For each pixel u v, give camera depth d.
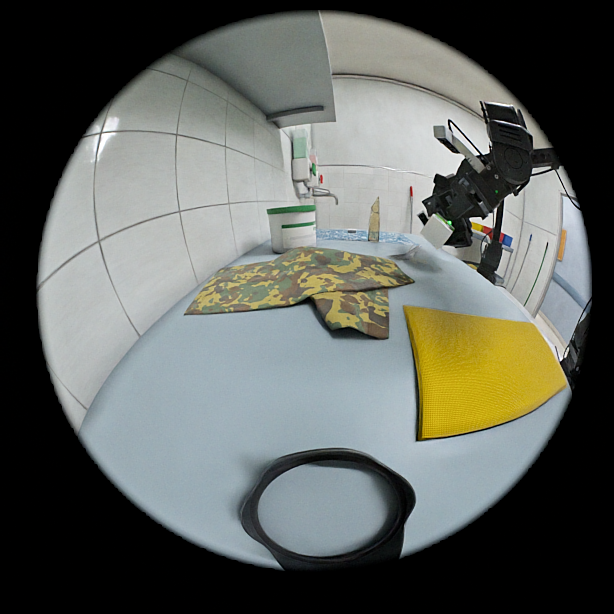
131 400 0.054
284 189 0.649
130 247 0.107
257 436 0.067
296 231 0.343
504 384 0.053
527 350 0.060
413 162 1.052
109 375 0.058
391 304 0.181
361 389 0.096
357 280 0.212
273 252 0.392
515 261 1.095
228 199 0.305
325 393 0.095
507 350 0.078
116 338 0.085
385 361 0.114
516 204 0.722
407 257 0.330
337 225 1.542
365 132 0.993
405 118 0.790
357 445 0.062
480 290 0.193
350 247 0.404
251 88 0.167
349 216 1.475
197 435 0.057
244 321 0.164
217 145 0.211
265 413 0.082
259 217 0.467
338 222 1.525
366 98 0.747
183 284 0.216
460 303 0.168
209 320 0.165
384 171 1.176
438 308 0.165
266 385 0.101
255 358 0.122
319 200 1.438
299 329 0.153
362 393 0.093
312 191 1.014
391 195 1.286
